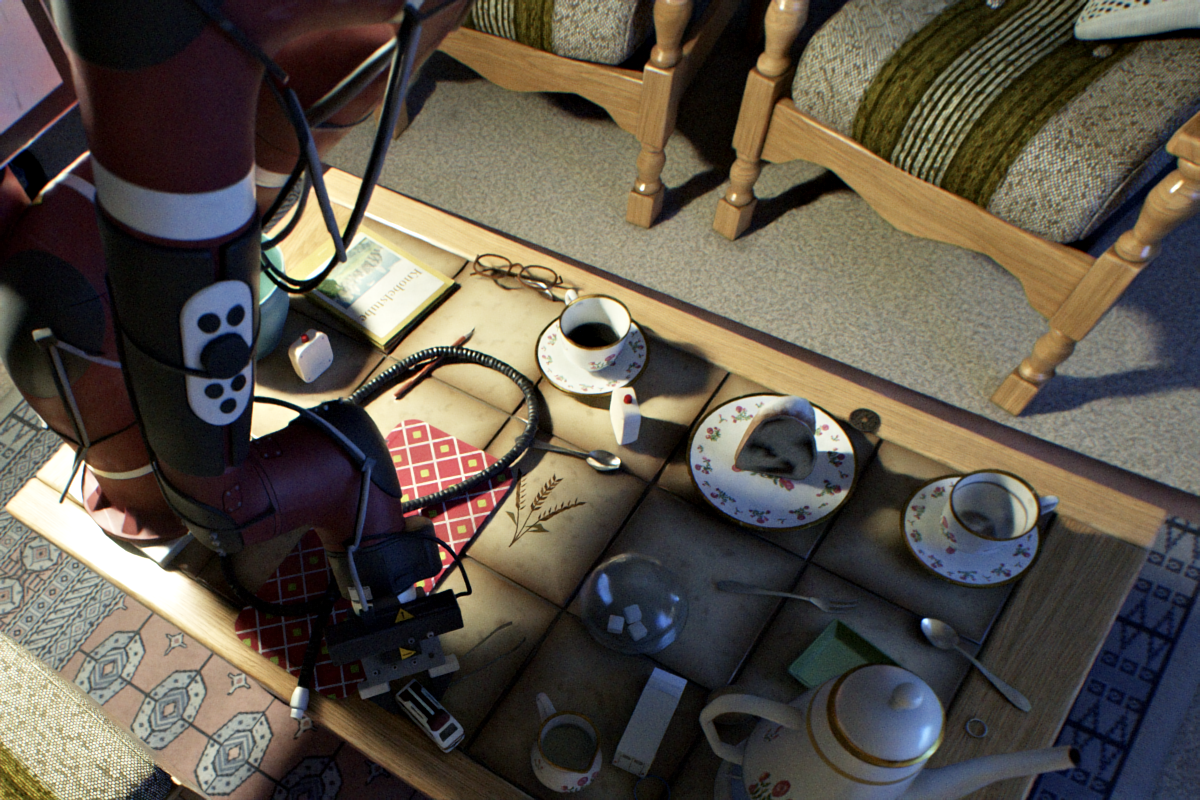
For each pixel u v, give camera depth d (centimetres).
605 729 86.6
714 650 88.5
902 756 54.8
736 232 181.0
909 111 135.7
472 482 97.3
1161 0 123.5
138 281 46.6
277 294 100.8
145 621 162.3
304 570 96.9
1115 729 135.6
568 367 103.1
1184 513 148.0
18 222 67.4
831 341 170.5
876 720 54.8
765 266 179.5
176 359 50.9
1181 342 161.6
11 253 66.7
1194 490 150.2
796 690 86.0
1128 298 166.6
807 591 89.9
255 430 105.8
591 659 89.6
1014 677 84.1
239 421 57.5
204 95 38.8
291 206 200.8
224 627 95.7
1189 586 143.1
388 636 72.3
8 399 187.7
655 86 159.2
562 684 88.9
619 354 99.8
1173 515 148.1
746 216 179.1
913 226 151.4
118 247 45.3
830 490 92.7
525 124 203.7
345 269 113.1
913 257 176.2
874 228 180.2
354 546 74.2
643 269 182.8
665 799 83.3
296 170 45.2
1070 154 125.3
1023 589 87.4
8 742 109.6
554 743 83.2
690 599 91.0
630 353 102.4
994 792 80.2
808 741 59.7
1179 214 120.3
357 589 69.3
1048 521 90.3
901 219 152.2
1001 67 130.9
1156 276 167.7
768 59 150.5
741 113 160.4
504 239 113.5
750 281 178.4
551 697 88.5
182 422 55.6
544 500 97.5
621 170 194.6
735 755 71.6
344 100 50.0
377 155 49.1
